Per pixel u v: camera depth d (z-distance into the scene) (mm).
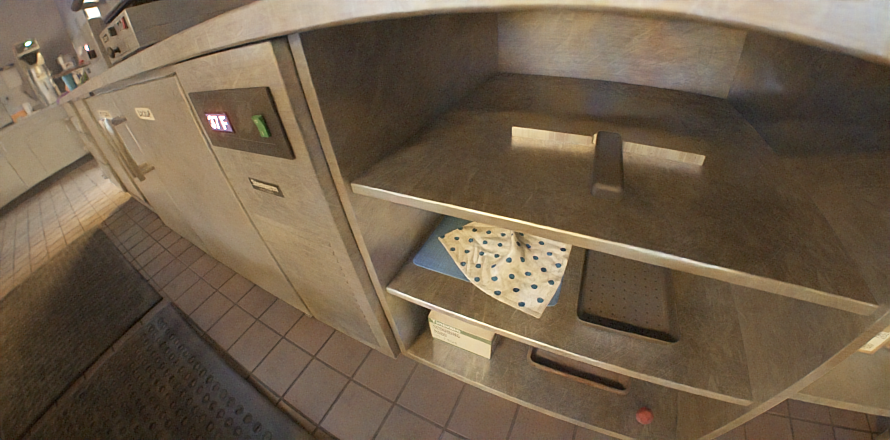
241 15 253
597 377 622
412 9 189
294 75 316
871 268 189
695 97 632
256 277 876
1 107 2043
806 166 322
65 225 1710
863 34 82
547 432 671
